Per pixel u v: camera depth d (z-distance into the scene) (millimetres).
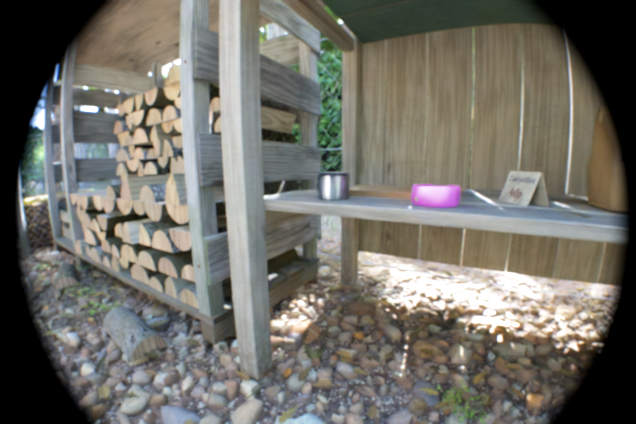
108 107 1511
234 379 535
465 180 764
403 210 375
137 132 1044
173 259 692
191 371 545
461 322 725
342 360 573
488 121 707
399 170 853
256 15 427
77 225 1070
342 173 470
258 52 444
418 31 732
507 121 684
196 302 652
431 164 803
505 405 440
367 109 869
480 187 747
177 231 642
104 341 638
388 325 717
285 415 433
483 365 571
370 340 680
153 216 668
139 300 869
